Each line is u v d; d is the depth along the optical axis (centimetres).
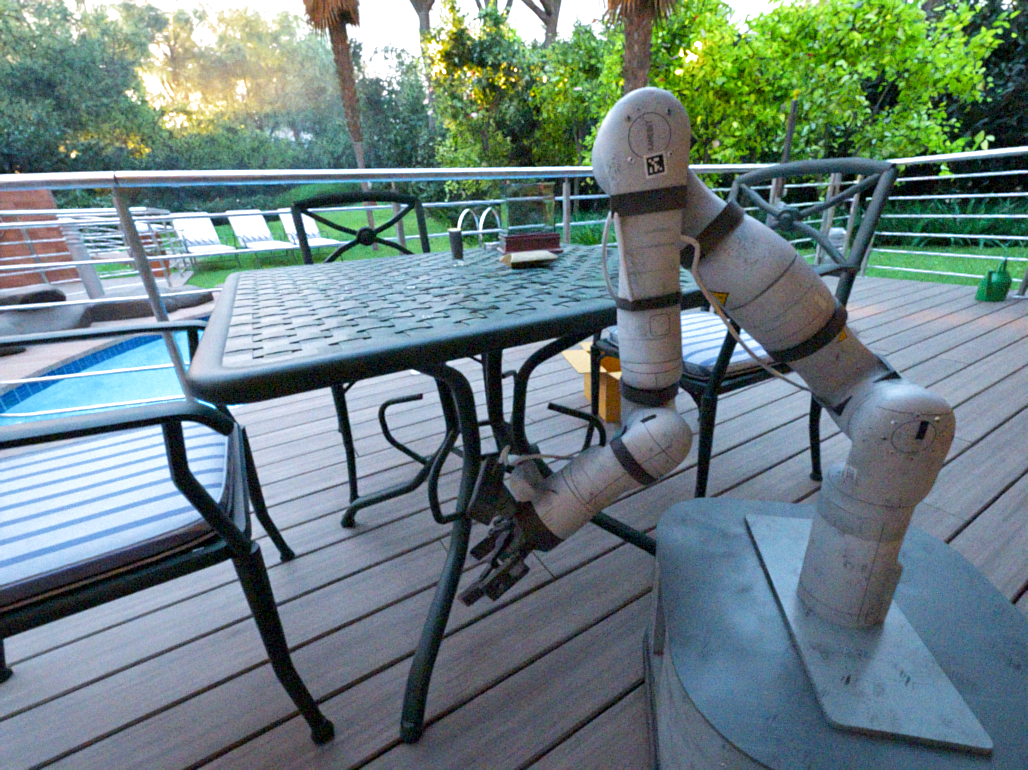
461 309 57.2
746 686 53.2
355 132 899.6
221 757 76.0
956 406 180.4
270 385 38.2
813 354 51.3
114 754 77.3
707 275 49.4
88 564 56.0
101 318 445.2
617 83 821.2
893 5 544.6
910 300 342.6
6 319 367.9
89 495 66.9
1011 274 427.4
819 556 58.7
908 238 647.1
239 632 98.5
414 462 160.6
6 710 85.5
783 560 69.6
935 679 52.0
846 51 591.8
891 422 47.7
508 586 52.1
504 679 86.8
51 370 317.5
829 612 59.3
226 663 91.8
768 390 202.7
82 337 83.7
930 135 570.4
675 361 48.9
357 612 101.7
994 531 115.3
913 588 64.9
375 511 135.5
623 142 42.2
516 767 72.4
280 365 39.2
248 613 103.1
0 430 44.7
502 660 89.3
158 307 181.8
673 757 60.1
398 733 77.9
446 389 102.4
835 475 54.9
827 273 102.3
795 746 47.3
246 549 63.0
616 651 89.9
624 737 75.5
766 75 649.0
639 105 41.4
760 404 189.9
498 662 88.9
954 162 696.4
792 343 49.4
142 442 82.1
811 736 48.1
